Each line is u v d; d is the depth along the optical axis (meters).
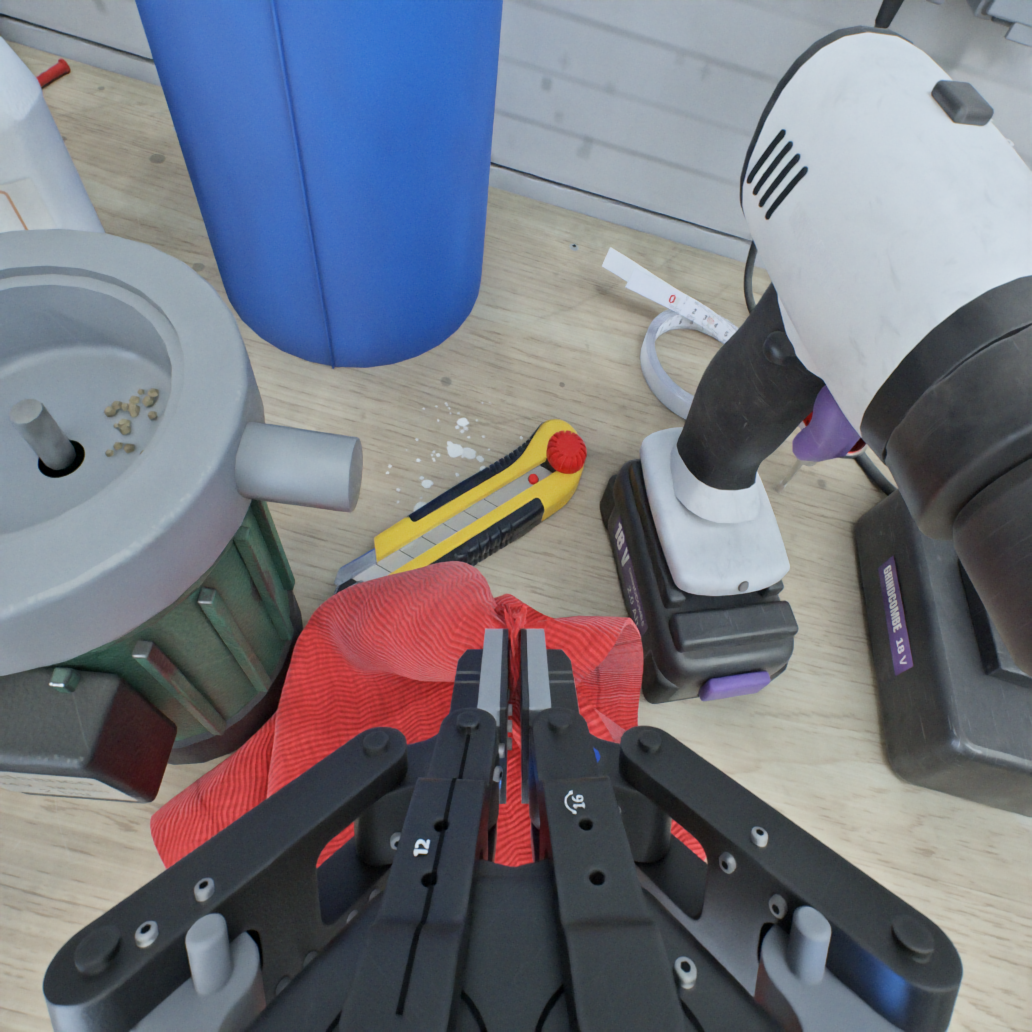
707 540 0.281
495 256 0.456
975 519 0.139
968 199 0.144
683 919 0.106
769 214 0.196
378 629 0.215
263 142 0.274
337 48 0.247
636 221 0.505
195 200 0.432
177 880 0.086
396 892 0.079
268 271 0.331
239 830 0.095
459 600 0.185
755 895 0.092
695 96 0.428
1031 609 0.127
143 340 0.178
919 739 0.291
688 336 0.449
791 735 0.311
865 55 0.174
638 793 0.111
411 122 0.282
